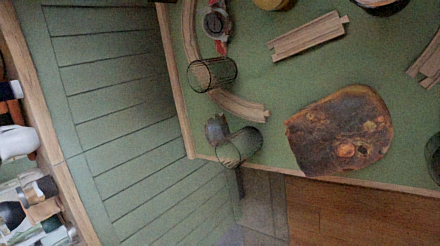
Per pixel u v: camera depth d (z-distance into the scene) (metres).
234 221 1.261
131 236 0.767
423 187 0.327
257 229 1.450
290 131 0.372
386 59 0.313
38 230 3.361
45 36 0.544
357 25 0.325
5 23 0.470
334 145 0.317
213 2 0.471
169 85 0.894
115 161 0.726
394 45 0.300
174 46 0.605
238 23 0.461
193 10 0.514
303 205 1.161
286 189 1.203
